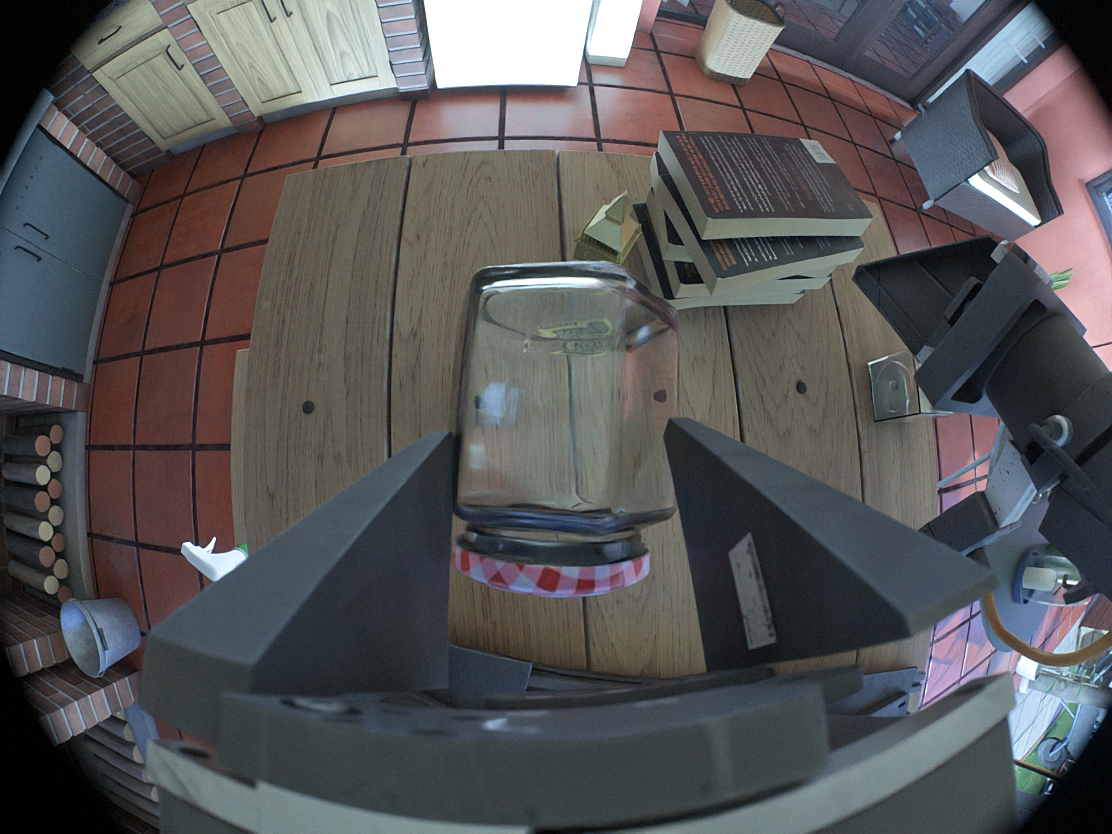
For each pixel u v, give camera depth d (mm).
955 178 1215
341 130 1206
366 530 58
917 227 1502
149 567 885
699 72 1458
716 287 295
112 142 805
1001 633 96
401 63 1067
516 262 390
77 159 629
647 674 344
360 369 356
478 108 1279
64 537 765
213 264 1073
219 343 1045
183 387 1002
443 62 1102
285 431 338
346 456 343
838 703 323
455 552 127
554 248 397
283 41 808
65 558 755
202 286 1057
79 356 850
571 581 109
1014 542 490
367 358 359
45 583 609
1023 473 102
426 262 379
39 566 647
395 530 70
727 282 294
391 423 354
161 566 897
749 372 402
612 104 1350
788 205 278
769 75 1535
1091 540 60
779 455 393
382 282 371
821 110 1544
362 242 375
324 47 899
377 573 60
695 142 294
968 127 1032
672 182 304
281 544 51
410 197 388
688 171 282
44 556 636
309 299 359
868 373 425
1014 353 100
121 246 1019
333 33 855
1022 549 493
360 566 55
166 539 917
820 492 62
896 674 335
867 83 1705
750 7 1175
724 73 1408
